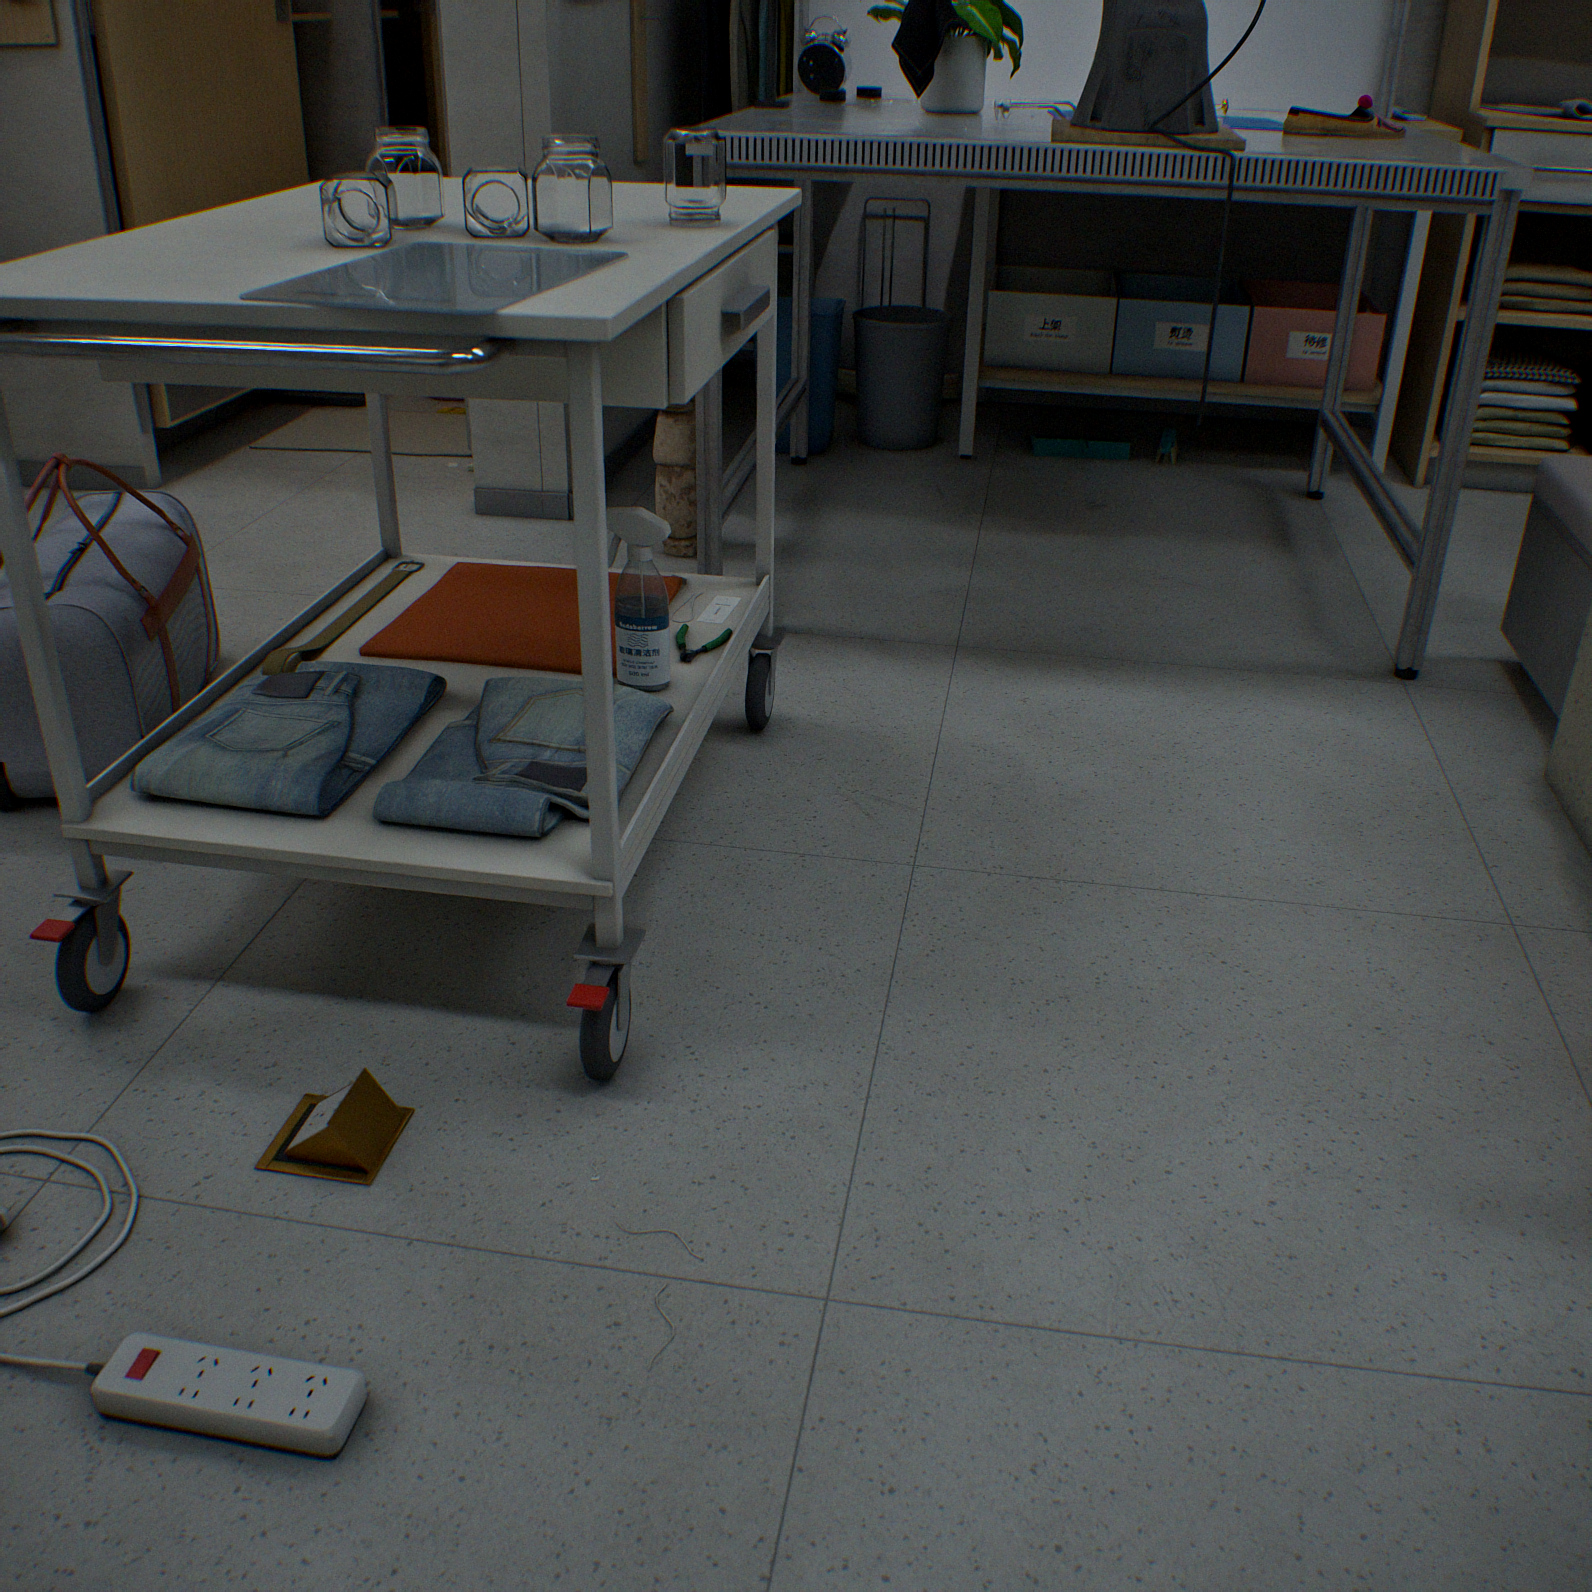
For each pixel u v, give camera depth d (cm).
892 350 382.0
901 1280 141.8
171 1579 112.4
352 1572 113.6
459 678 204.3
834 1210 149.8
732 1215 148.9
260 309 132.4
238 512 341.7
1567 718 228.6
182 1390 124.5
